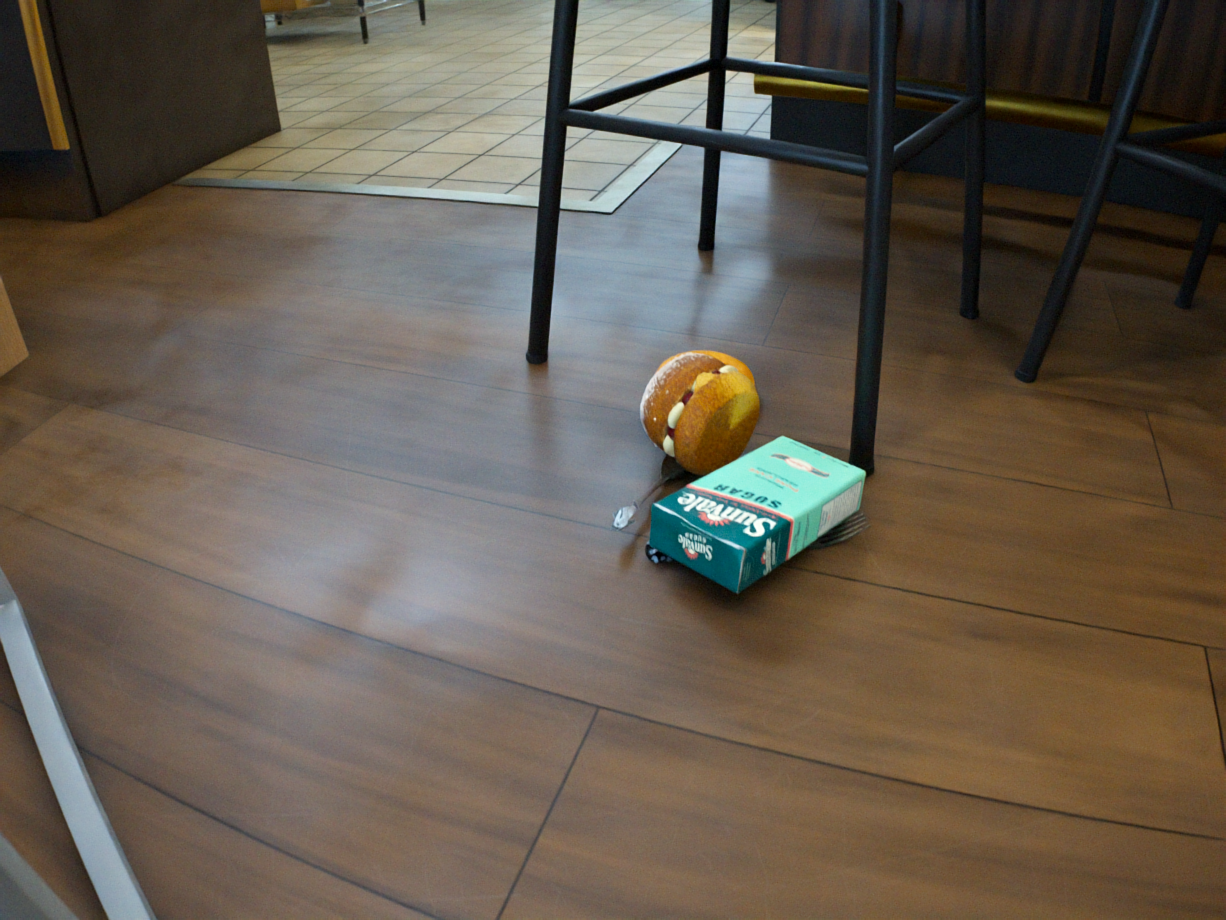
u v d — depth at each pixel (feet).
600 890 1.563
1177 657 1.935
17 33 4.392
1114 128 2.476
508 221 4.497
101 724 1.877
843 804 1.695
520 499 2.573
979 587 2.194
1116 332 3.355
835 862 1.586
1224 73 4.077
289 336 3.507
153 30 5.085
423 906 1.535
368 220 4.620
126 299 3.937
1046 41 4.395
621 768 1.797
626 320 3.506
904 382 3.056
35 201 5.099
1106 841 1.553
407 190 4.977
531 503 2.556
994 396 2.964
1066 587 2.171
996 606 2.133
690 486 2.284
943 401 2.946
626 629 2.133
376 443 2.837
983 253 4.039
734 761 1.800
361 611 2.202
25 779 1.728
